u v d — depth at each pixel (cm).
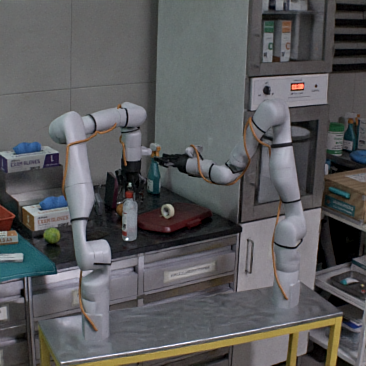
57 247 280.6
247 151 273.4
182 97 335.3
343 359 352.5
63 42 329.3
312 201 331.6
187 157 294.0
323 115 322.0
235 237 311.9
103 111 261.4
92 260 239.8
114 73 347.6
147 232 299.6
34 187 314.9
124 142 275.8
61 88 334.7
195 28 319.9
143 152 282.6
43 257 270.5
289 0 311.4
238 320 266.8
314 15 319.9
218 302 280.5
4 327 262.8
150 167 346.0
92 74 341.5
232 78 303.0
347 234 413.1
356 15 423.2
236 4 294.1
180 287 302.6
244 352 332.6
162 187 357.4
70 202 243.3
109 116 260.9
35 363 273.5
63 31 327.9
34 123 331.8
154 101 363.5
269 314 271.9
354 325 353.2
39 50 323.9
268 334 263.1
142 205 331.2
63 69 332.8
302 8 316.4
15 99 323.7
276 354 344.8
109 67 345.4
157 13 351.7
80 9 329.5
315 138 324.6
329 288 355.9
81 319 262.8
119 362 242.0
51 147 339.5
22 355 269.7
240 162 278.1
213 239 305.7
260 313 272.5
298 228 269.1
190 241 296.6
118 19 341.3
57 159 318.6
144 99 360.2
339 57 423.7
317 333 373.4
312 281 345.1
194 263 303.4
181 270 300.6
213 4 306.8
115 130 355.8
